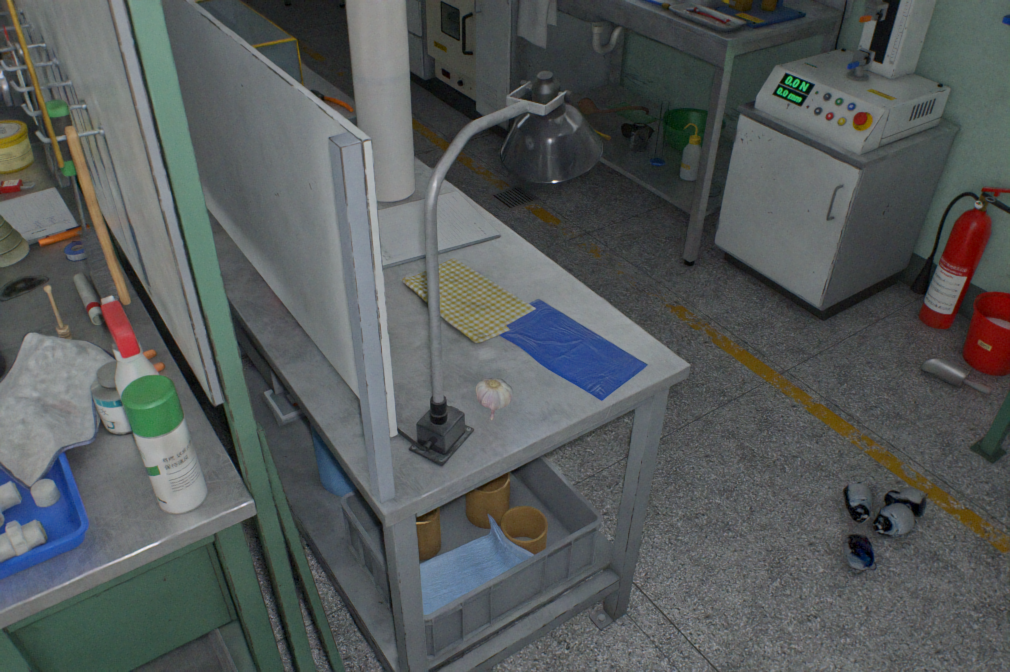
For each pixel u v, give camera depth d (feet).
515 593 5.464
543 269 5.443
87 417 4.066
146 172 2.777
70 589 3.350
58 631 3.704
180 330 3.411
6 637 3.368
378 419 3.541
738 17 8.779
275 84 3.321
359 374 3.426
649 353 4.769
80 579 3.354
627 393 4.494
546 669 5.875
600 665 5.905
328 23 17.268
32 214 5.666
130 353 3.370
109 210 4.186
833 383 8.386
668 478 7.339
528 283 5.312
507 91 11.927
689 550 6.720
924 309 9.155
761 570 6.569
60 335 4.533
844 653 5.989
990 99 8.253
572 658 5.946
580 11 10.550
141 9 2.421
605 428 7.828
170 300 3.357
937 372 8.531
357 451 4.122
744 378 8.429
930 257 9.033
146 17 2.441
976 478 7.371
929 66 8.672
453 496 4.158
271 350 4.738
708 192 9.487
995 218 8.639
